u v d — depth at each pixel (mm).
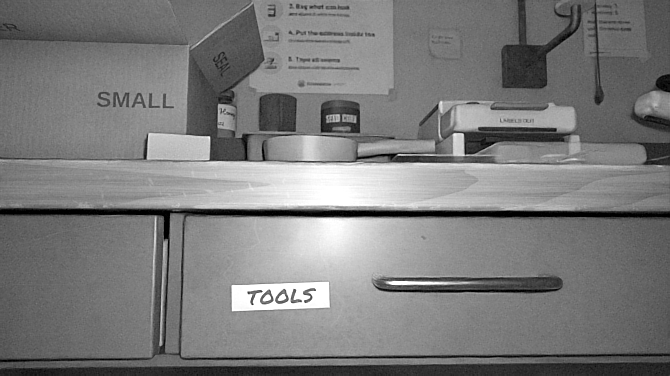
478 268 412
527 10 1142
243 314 400
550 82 1127
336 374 1042
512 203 382
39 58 501
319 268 406
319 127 1092
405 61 1116
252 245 405
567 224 419
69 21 469
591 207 385
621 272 417
